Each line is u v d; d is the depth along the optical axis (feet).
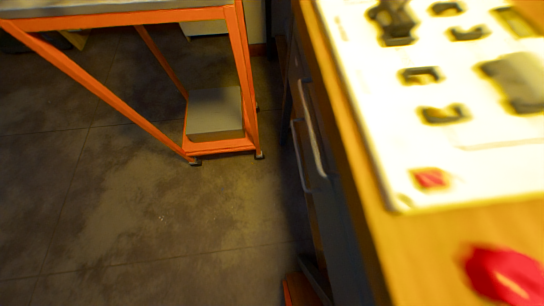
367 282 0.696
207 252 2.994
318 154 0.827
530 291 0.336
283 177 3.523
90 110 4.155
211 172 3.559
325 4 0.742
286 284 2.408
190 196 3.368
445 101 0.540
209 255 2.978
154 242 3.053
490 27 0.685
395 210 0.421
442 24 0.691
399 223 0.450
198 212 3.253
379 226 0.447
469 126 0.504
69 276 2.853
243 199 3.349
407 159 0.463
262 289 2.794
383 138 0.488
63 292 2.769
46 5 0.946
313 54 0.744
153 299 2.738
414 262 0.416
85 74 1.400
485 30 0.637
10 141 3.822
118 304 2.712
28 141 3.824
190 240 3.067
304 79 1.016
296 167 3.608
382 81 0.571
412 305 0.384
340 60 0.613
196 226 3.157
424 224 0.449
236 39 1.235
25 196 3.357
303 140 1.539
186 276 2.859
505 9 0.716
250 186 3.449
